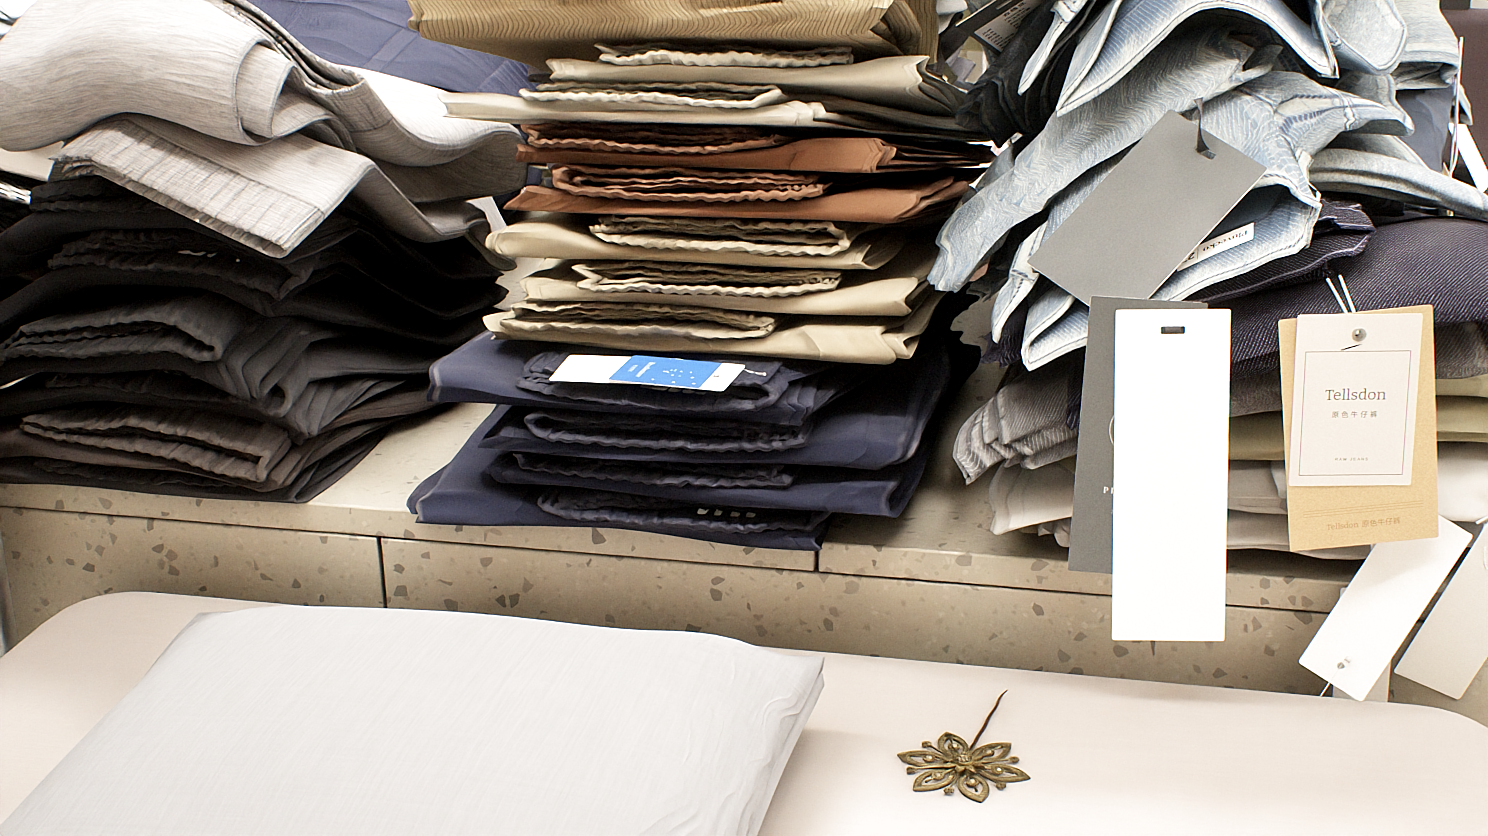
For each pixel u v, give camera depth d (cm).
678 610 126.8
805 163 122.9
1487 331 112.1
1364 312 109.3
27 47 129.9
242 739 94.6
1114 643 120.9
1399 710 113.5
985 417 119.9
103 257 129.6
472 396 123.7
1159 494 111.6
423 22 126.0
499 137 151.3
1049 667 122.4
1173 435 111.1
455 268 151.3
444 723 95.2
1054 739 110.7
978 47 284.1
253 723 95.9
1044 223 117.4
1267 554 120.0
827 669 118.9
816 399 122.5
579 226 129.7
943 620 122.9
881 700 115.2
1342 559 119.2
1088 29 118.3
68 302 138.8
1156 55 119.2
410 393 143.1
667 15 120.8
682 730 96.7
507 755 92.9
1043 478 120.4
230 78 124.3
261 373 128.4
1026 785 106.4
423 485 129.3
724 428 121.1
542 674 100.3
